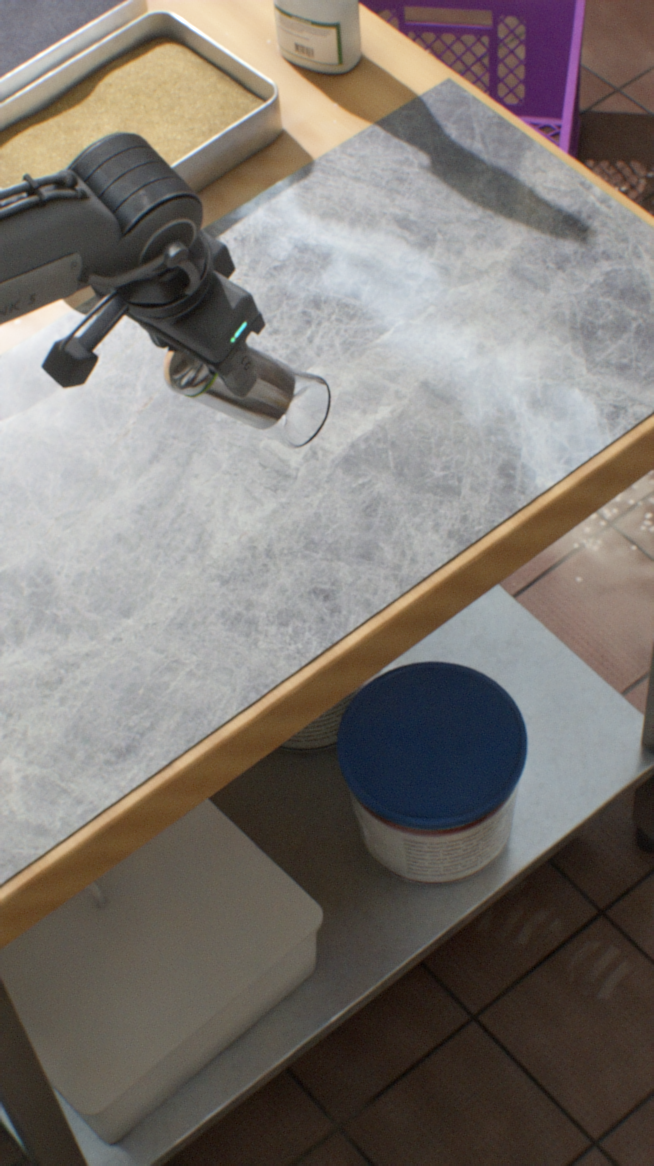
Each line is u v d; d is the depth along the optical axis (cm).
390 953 216.3
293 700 155.9
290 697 155.3
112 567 162.5
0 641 159.1
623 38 328.7
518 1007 235.3
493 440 167.3
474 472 165.6
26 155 186.5
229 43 197.7
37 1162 186.1
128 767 151.9
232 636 158.0
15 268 116.9
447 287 177.3
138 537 164.0
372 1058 232.9
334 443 168.2
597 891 243.1
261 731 155.7
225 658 156.9
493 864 221.5
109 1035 199.7
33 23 197.7
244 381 143.0
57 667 157.4
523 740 211.3
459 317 175.2
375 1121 228.6
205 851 210.7
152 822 153.5
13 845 148.8
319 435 168.8
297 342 174.7
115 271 122.8
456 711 214.0
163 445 169.2
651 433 167.5
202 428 170.0
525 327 174.1
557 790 226.1
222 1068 210.1
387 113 190.5
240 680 155.7
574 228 180.4
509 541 162.9
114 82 191.1
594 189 183.0
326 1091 231.0
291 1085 231.7
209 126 187.1
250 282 179.1
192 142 186.0
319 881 221.6
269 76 194.5
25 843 148.8
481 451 166.8
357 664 159.1
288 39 192.7
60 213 118.6
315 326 175.6
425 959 239.5
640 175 310.6
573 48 290.3
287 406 148.7
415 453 167.1
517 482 164.7
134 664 157.1
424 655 237.3
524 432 167.6
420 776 209.9
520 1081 230.2
